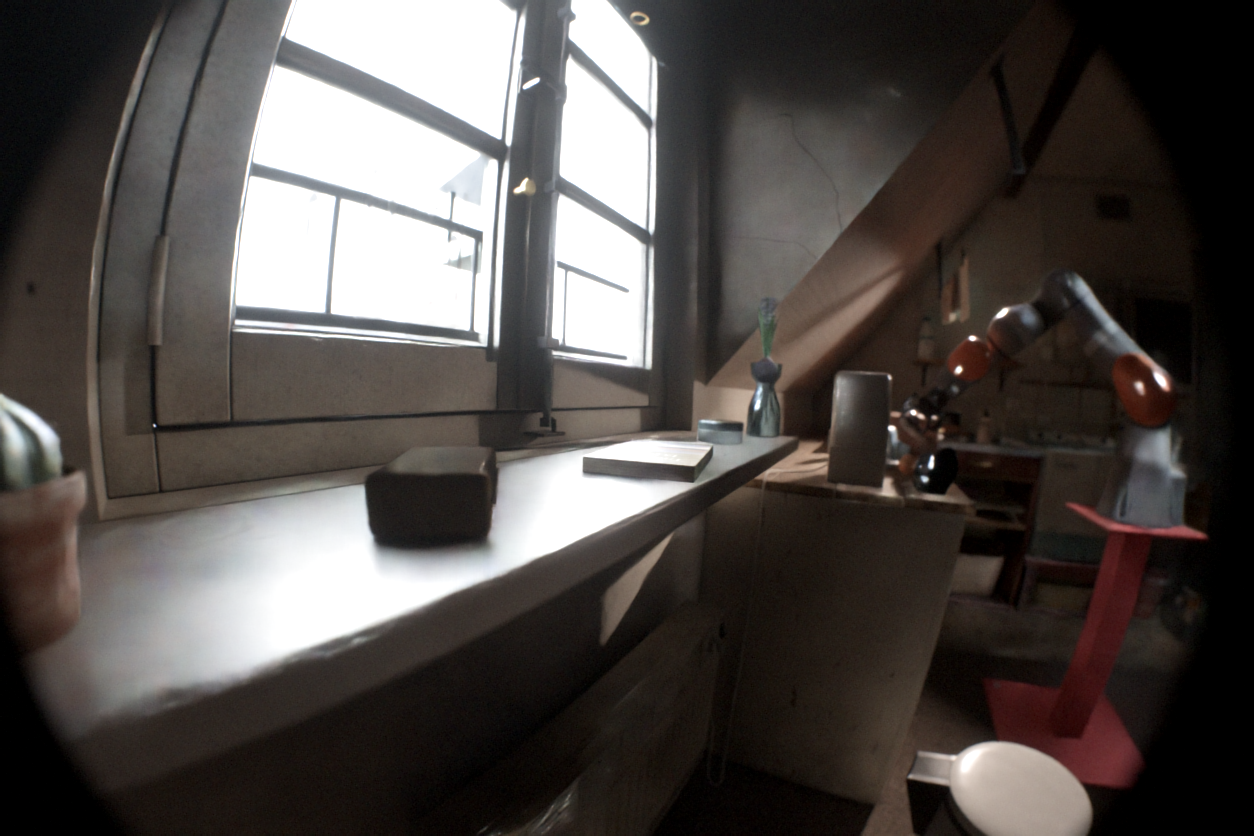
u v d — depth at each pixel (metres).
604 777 0.468
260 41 0.227
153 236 0.211
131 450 0.217
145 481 0.226
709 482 0.394
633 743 0.531
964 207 1.433
